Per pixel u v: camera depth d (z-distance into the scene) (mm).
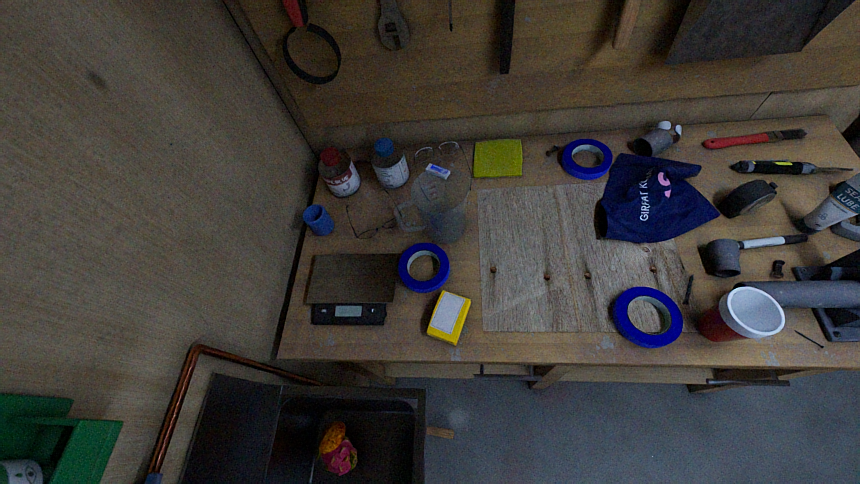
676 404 1395
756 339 678
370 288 818
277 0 698
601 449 1358
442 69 818
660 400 1409
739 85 826
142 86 534
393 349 764
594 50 764
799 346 662
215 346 664
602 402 1433
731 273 730
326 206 982
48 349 405
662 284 750
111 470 470
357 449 888
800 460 1262
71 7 442
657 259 778
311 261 901
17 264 381
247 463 727
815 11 648
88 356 447
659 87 839
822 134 876
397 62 807
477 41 757
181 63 608
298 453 832
